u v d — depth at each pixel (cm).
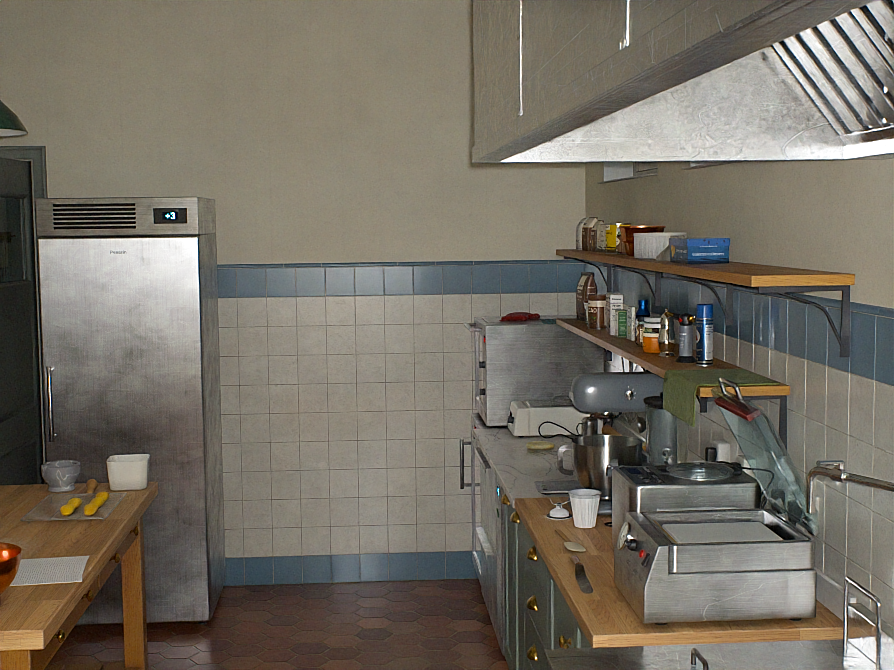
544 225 660.8
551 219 660.7
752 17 81.4
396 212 655.1
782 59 280.5
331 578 670.0
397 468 666.9
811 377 333.2
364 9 644.7
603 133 279.4
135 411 582.4
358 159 651.4
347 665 544.9
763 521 339.1
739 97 280.6
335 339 658.5
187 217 576.4
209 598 593.4
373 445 664.9
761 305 373.5
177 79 641.8
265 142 647.5
